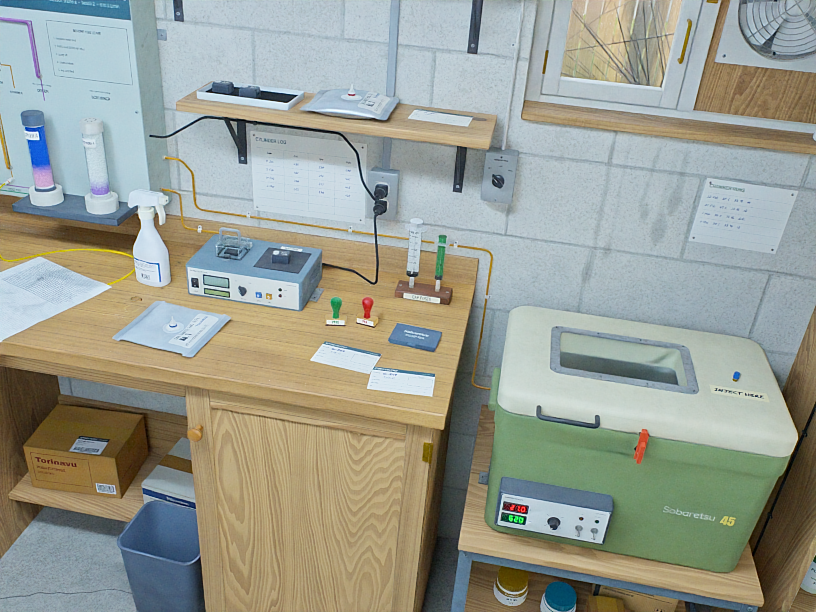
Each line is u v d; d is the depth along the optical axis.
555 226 1.789
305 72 1.719
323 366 1.546
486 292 1.896
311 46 1.688
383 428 1.501
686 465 1.482
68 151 1.799
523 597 1.937
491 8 1.584
